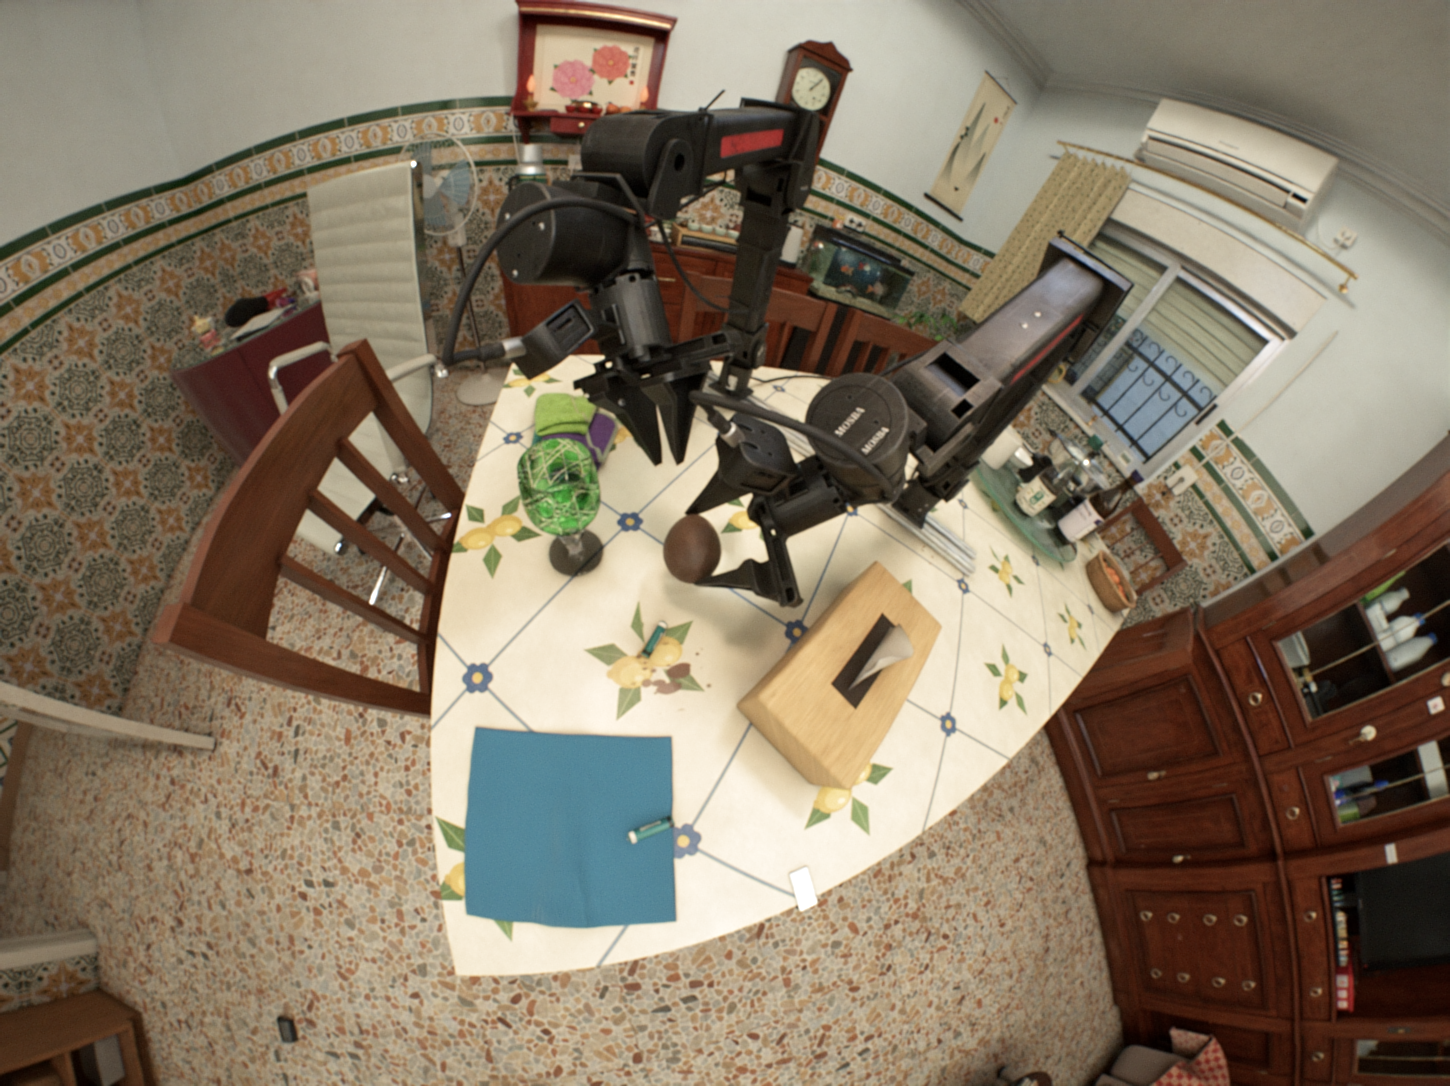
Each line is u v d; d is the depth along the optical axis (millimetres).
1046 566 615
